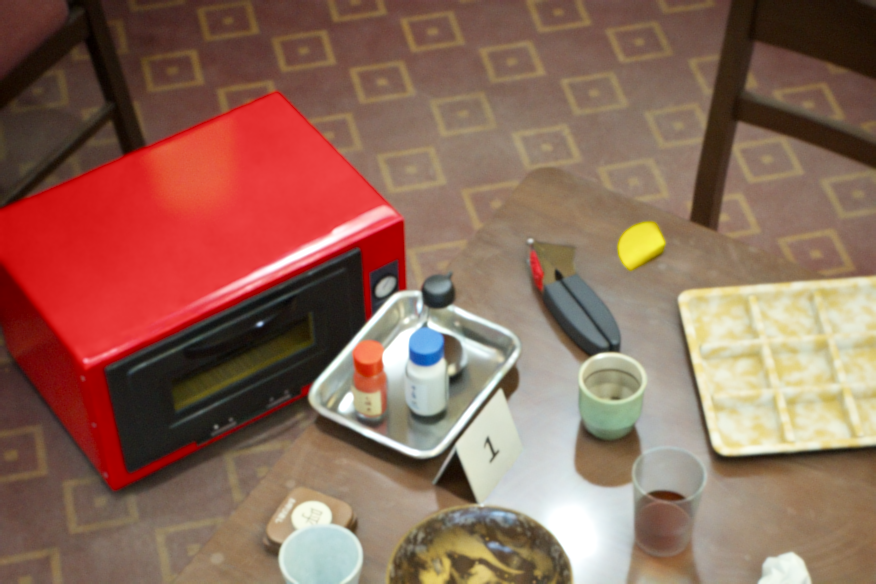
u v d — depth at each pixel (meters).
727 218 3.282
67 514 2.863
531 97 3.489
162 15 3.642
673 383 2.056
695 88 3.506
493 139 3.413
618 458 1.988
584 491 1.959
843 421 2.017
